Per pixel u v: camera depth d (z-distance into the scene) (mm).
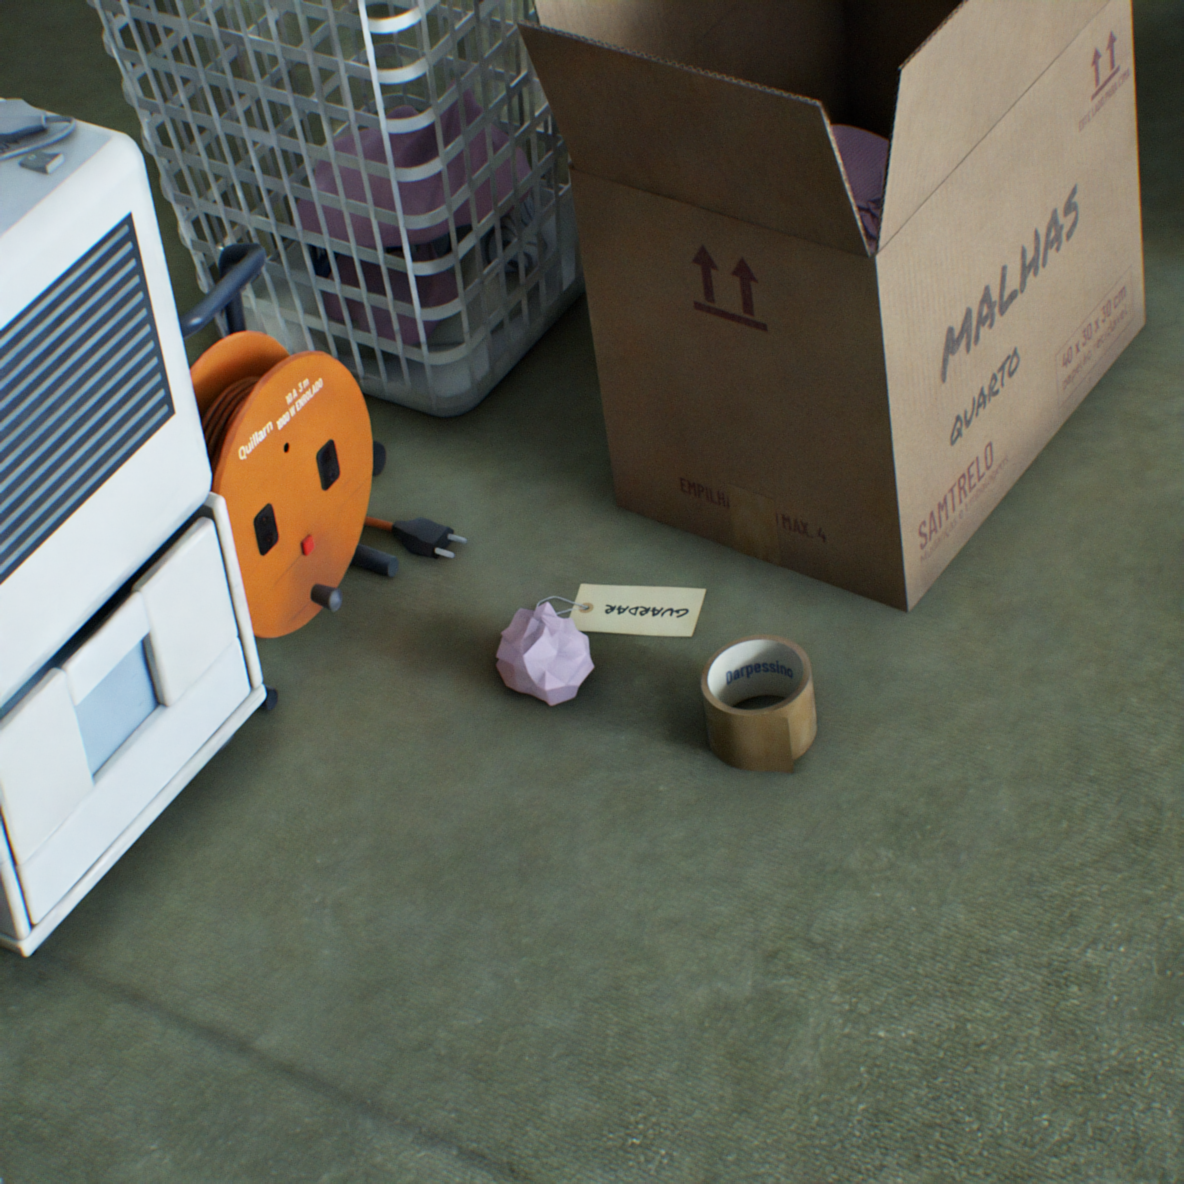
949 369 2735
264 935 2611
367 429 2857
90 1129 2489
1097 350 2946
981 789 2607
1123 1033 2402
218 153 3185
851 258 2616
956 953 2485
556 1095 2443
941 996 2455
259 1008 2554
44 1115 2507
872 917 2525
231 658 2717
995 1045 2413
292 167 3273
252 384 2795
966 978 2465
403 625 2862
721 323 2742
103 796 2619
